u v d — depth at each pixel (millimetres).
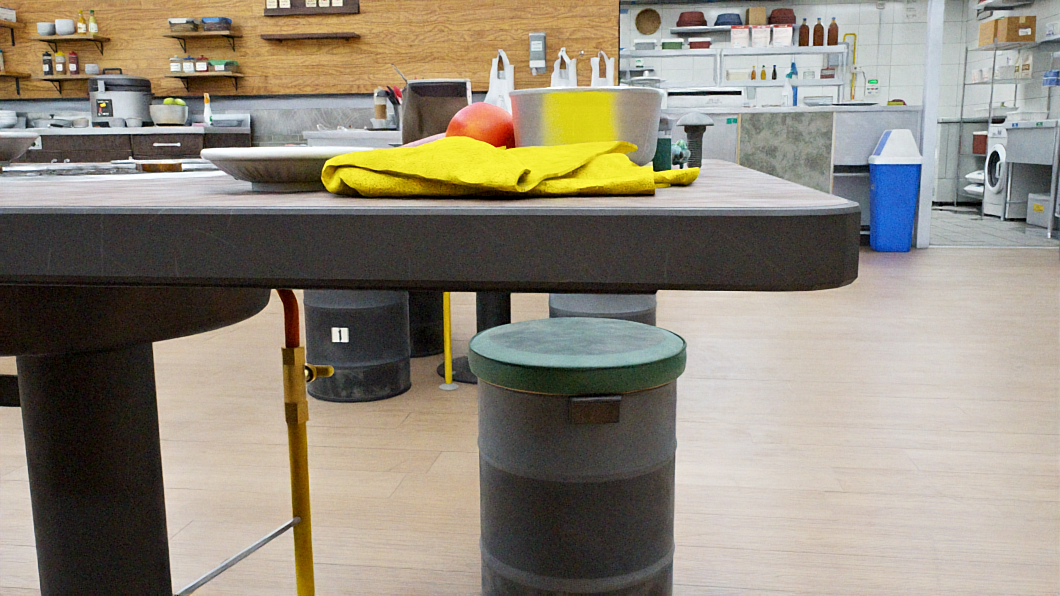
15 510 1862
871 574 1557
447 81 891
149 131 6025
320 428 2376
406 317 2699
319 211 360
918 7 11047
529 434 1284
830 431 2316
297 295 4440
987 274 4917
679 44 8967
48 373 776
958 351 3162
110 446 800
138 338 699
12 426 2416
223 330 3625
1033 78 8558
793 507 1842
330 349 2593
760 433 2305
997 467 2055
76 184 576
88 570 808
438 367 2969
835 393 2659
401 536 1723
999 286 4518
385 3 6363
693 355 3142
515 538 1326
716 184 505
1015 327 3551
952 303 4070
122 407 804
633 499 1301
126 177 650
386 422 2421
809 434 2294
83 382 782
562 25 6218
